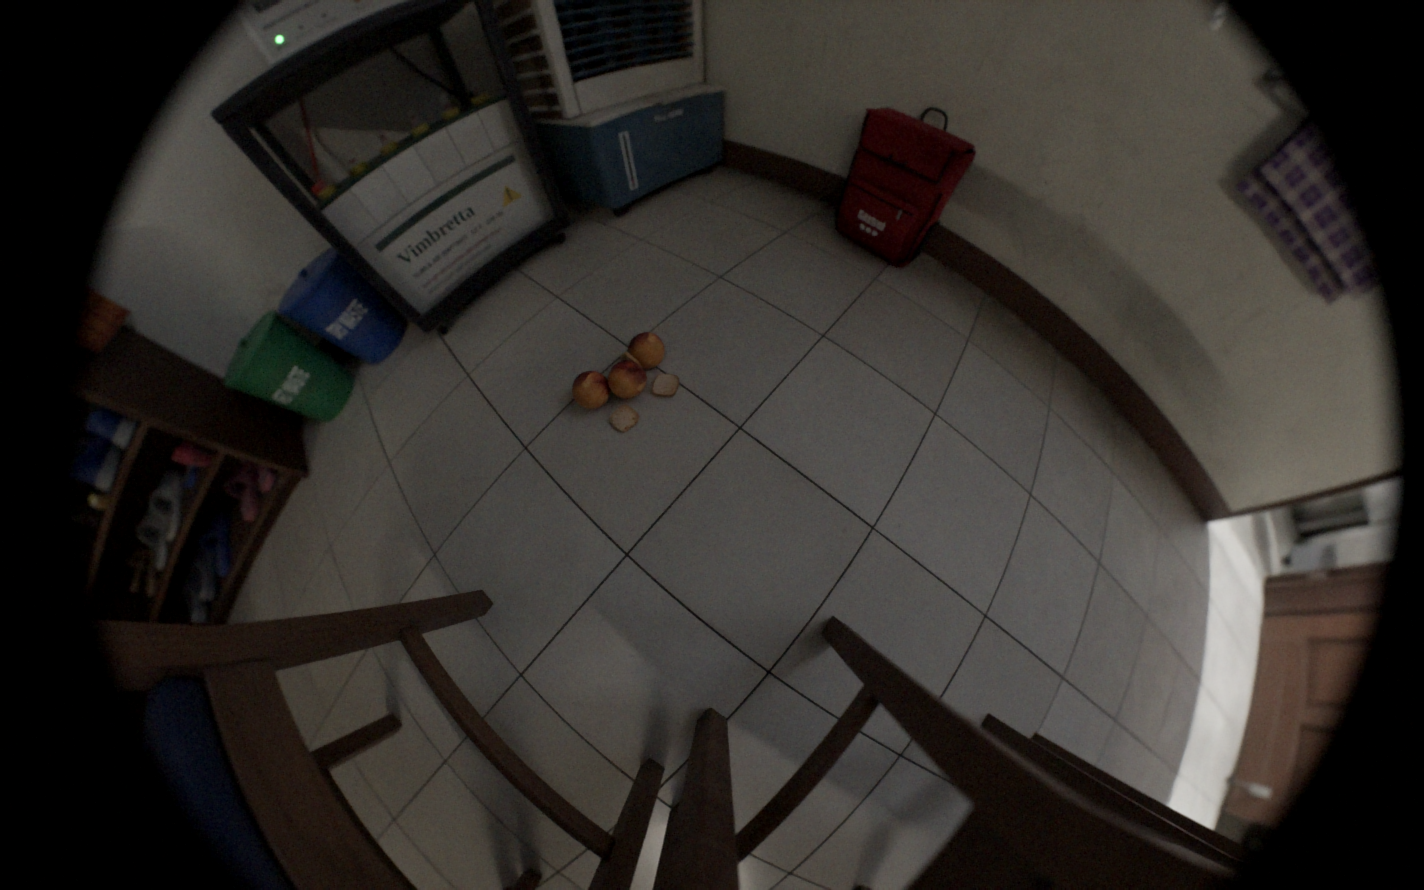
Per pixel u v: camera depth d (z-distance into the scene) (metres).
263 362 0.308
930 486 0.522
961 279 0.750
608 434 0.545
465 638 0.402
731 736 0.374
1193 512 0.491
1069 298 0.557
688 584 0.459
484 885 0.206
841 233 0.777
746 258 0.728
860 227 0.689
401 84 0.300
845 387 0.591
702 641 0.429
